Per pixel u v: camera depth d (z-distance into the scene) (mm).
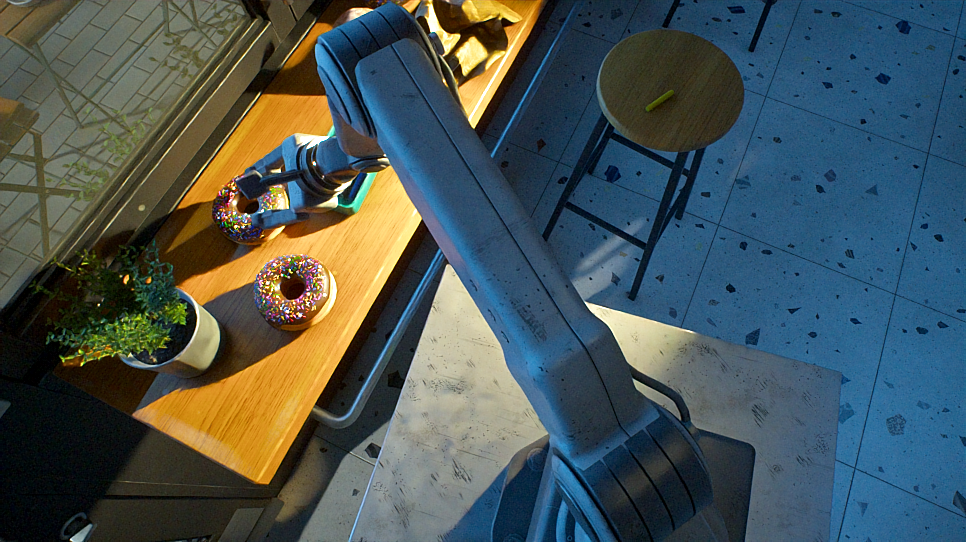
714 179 2045
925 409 1744
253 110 883
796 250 1941
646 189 2033
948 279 1897
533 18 968
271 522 1646
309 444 1725
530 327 315
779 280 1902
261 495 1558
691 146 1224
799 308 1866
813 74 2210
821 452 695
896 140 2097
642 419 335
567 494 334
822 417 710
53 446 796
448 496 681
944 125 2118
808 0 2347
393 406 1764
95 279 595
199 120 804
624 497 314
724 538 387
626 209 2004
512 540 613
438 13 895
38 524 841
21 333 682
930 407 1746
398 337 1543
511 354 350
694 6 2342
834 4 2338
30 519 822
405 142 324
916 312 1857
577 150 2095
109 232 739
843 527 1627
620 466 321
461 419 713
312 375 731
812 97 2170
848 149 2085
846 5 2335
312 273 732
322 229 807
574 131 2125
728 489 479
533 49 2268
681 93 1269
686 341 747
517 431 707
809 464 690
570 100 2177
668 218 1681
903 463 1688
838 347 1817
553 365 309
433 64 346
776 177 2045
